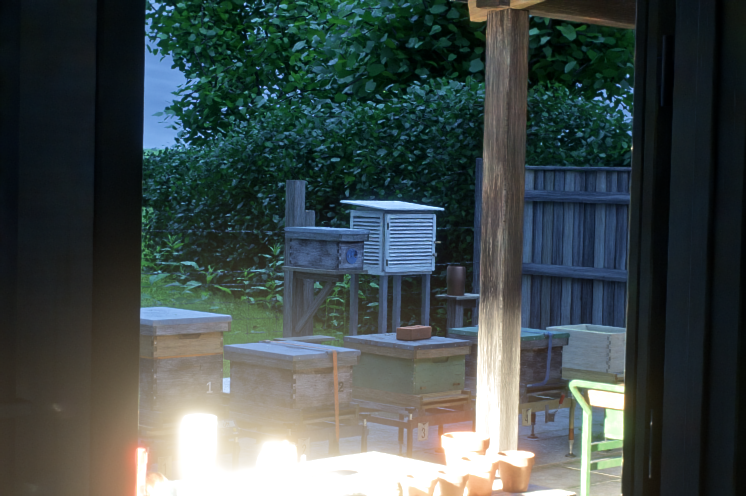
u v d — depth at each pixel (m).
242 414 8.131
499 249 5.909
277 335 15.710
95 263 1.405
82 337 1.400
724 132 2.152
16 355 1.354
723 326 2.158
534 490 4.393
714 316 2.168
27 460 1.367
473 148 14.350
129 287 1.428
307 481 4.231
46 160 1.365
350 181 15.879
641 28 2.252
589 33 20.122
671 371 2.221
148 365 7.270
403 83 22.143
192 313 7.593
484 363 5.972
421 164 15.017
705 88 2.159
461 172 14.227
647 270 2.256
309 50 46.294
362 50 22.003
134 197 1.427
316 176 18.209
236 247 19.651
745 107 2.127
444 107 14.635
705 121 2.160
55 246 1.376
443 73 21.809
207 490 4.091
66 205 1.381
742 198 2.133
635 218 2.265
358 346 8.721
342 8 22.438
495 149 5.916
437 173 14.470
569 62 20.362
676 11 2.206
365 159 15.859
